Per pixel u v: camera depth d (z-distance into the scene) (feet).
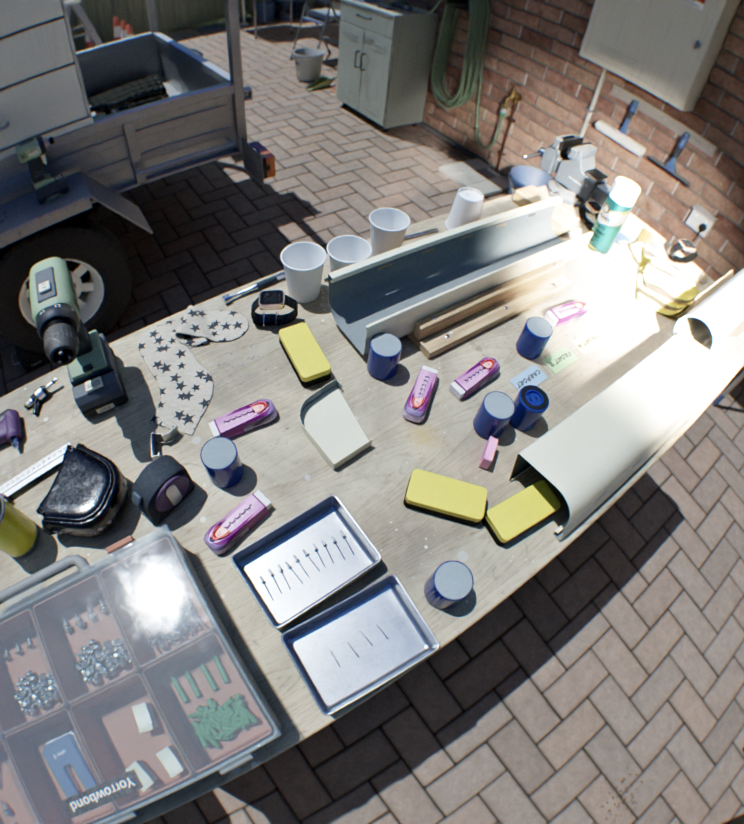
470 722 4.010
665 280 3.188
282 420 2.371
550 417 2.479
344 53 9.568
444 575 1.798
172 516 2.060
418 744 3.887
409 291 2.840
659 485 5.530
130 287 5.933
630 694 4.124
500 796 3.599
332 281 2.464
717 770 3.546
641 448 2.143
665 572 4.884
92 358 2.215
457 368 2.619
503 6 6.875
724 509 5.363
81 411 2.220
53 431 2.246
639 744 3.817
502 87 8.032
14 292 4.858
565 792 3.592
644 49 5.026
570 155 3.456
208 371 2.500
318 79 11.529
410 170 9.205
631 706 4.051
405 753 3.837
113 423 2.298
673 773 3.599
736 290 2.718
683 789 3.479
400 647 1.806
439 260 2.911
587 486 1.978
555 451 2.084
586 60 6.280
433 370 2.526
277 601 1.881
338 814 3.490
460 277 2.957
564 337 2.817
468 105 8.995
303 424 2.360
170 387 2.427
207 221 7.847
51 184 4.381
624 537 5.124
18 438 2.165
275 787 3.602
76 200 4.495
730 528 5.215
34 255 4.700
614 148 6.804
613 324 2.926
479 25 7.300
